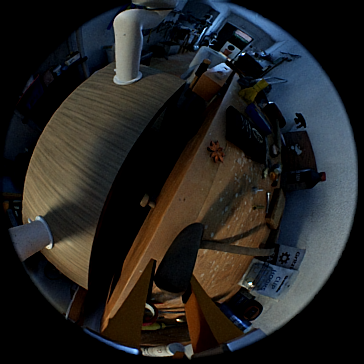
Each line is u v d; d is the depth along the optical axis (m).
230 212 0.160
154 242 0.116
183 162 0.196
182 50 1.546
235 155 0.179
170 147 1.056
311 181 0.146
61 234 0.143
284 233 0.235
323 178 0.099
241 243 0.165
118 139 0.246
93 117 0.221
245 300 0.113
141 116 0.274
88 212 0.197
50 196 0.145
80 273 0.134
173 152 1.061
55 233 0.131
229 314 0.080
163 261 0.050
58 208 0.155
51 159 0.155
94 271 0.222
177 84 0.337
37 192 0.113
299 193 0.242
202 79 0.216
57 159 0.167
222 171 0.162
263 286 0.102
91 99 0.216
